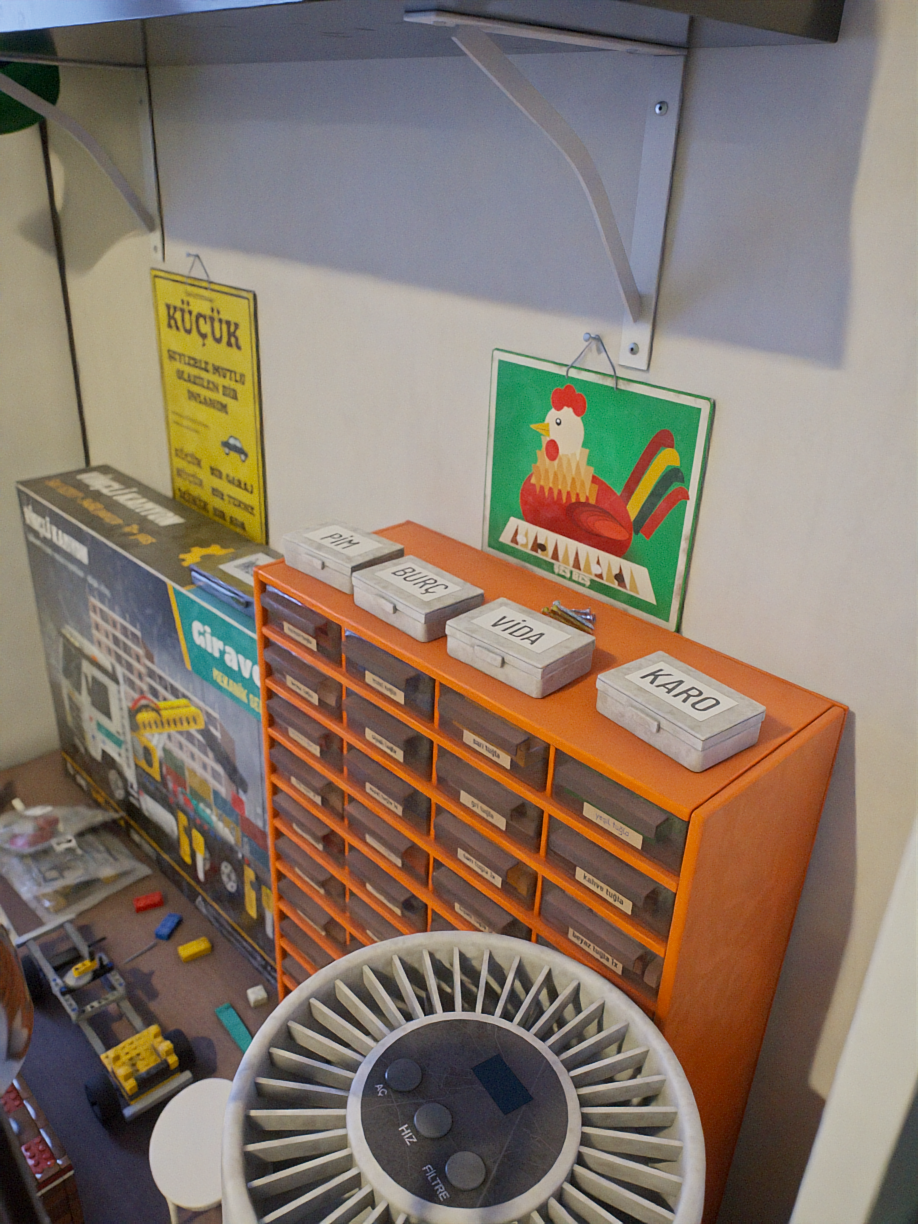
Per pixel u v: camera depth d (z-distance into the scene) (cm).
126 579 99.7
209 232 94.0
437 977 56.6
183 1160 78.6
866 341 51.7
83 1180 83.1
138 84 94.6
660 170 57.0
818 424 55.0
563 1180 43.5
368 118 73.9
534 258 66.2
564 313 65.7
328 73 75.7
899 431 51.8
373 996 53.9
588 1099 48.1
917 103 46.8
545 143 62.9
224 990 102.0
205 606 88.4
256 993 100.6
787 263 53.6
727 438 59.4
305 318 86.8
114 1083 88.8
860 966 63.5
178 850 111.2
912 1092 21.5
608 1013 52.9
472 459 76.4
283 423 94.1
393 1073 47.6
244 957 105.9
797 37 46.4
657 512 64.3
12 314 116.1
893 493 53.0
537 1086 47.4
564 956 55.0
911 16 45.9
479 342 72.2
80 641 114.9
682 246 57.9
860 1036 22.1
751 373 57.1
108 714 115.1
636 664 56.5
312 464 92.6
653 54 54.7
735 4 41.7
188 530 103.9
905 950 20.6
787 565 59.0
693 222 57.0
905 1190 27.8
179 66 89.7
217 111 87.5
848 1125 23.1
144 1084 86.3
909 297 49.5
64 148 110.4
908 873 20.0
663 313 60.2
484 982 53.7
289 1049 51.2
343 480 89.7
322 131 78.1
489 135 66.0
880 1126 22.4
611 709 55.0
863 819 60.2
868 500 54.1
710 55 53.4
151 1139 86.7
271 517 100.7
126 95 97.7
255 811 93.2
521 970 55.9
